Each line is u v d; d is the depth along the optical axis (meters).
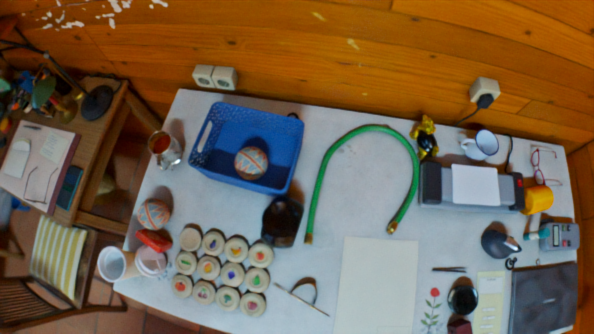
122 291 0.603
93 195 0.816
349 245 0.676
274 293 0.622
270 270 0.650
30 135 0.802
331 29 0.597
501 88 0.642
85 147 0.784
